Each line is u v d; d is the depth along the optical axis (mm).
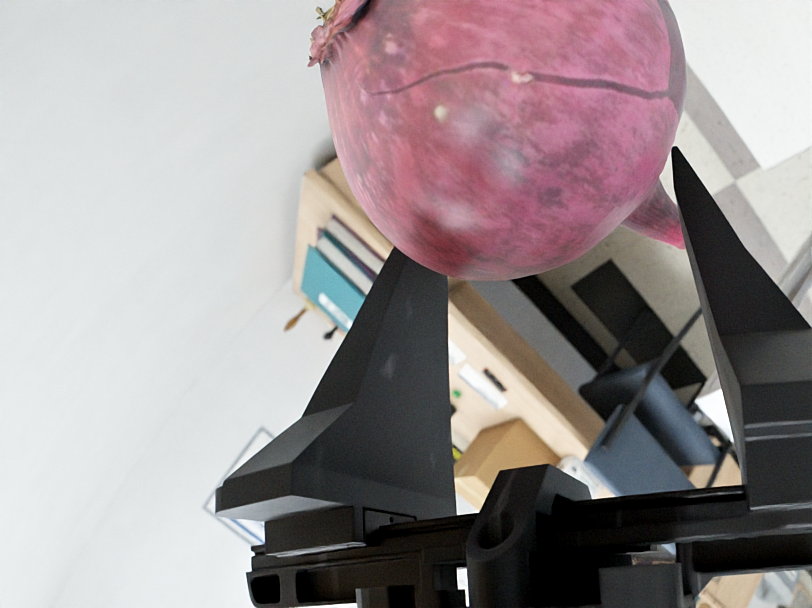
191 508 1208
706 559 100
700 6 249
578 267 1768
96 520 979
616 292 1805
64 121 202
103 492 940
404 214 70
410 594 82
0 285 256
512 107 57
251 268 995
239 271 943
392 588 77
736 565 100
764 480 76
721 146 1124
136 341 693
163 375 924
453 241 76
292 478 78
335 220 898
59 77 160
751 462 76
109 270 465
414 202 67
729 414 116
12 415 407
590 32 54
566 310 2017
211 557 1264
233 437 1277
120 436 874
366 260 950
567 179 70
